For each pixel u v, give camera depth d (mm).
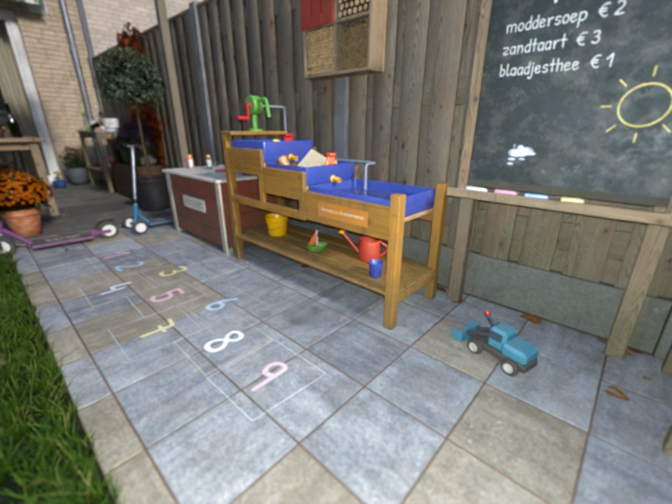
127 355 1283
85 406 1049
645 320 1306
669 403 1068
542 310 1557
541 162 1266
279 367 1222
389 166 1933
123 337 1392
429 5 1547
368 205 1353
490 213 1599
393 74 1757
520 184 1335
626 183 1116
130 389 1116
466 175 1461
